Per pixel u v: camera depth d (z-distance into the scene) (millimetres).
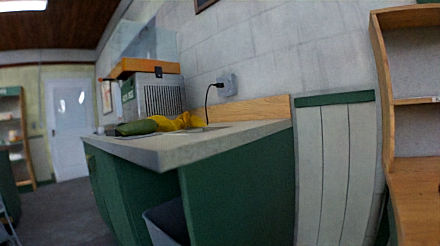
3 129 1907
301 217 694
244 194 432
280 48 697
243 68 839
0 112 1859
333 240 588
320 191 632
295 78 673
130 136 620
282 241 627
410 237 132
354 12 465
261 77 780
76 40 2703
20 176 2106
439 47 260
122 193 592
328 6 526
